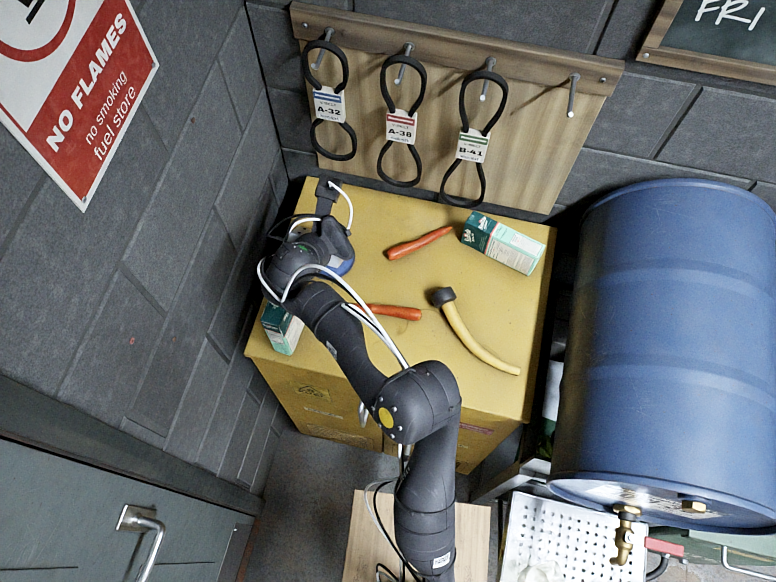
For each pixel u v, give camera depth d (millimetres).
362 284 1315
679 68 917
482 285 1315
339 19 987
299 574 1941
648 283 1056
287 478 2062
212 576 1640
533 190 1295
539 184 1271
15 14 548
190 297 1083
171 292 1000
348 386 1298
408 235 1365
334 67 1105
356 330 843
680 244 1065
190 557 1414
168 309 1004
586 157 1175
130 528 1037
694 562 1869
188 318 1095
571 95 956
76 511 857
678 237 1072
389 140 1164
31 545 766
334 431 1852
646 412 957
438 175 1329
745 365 975
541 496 1537
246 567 1946
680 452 914
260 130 1245
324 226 1088
